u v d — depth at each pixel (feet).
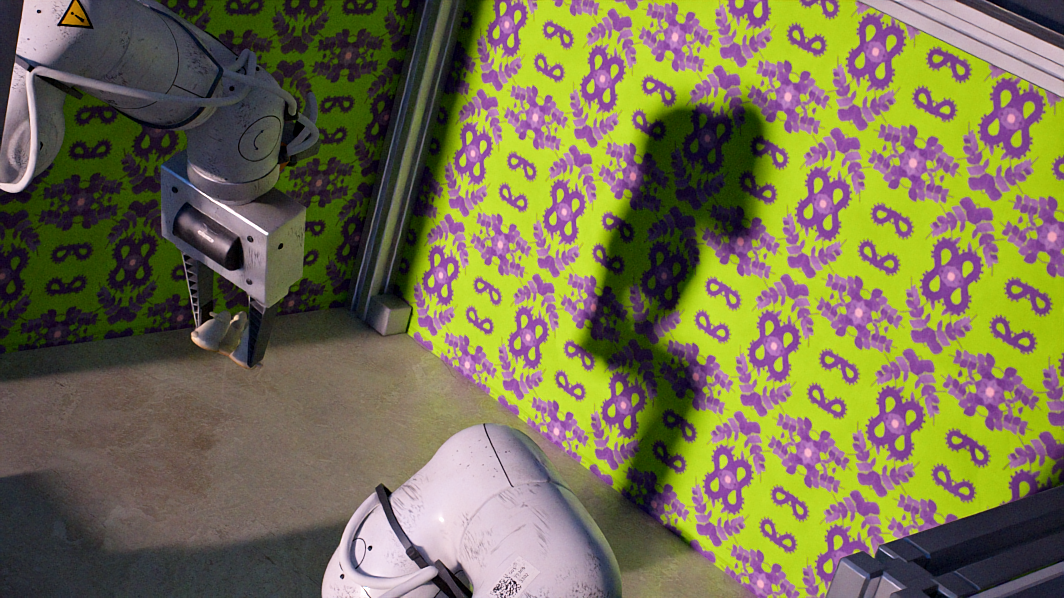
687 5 6.559
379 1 7.213
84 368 6.850
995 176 5.771
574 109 6.991
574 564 3.493
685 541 6.824
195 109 4.878
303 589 5.947
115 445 6.431
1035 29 5.572
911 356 6.055
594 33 6.881
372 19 7.232
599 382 7.046
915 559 2.438
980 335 5.866
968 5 5.630
